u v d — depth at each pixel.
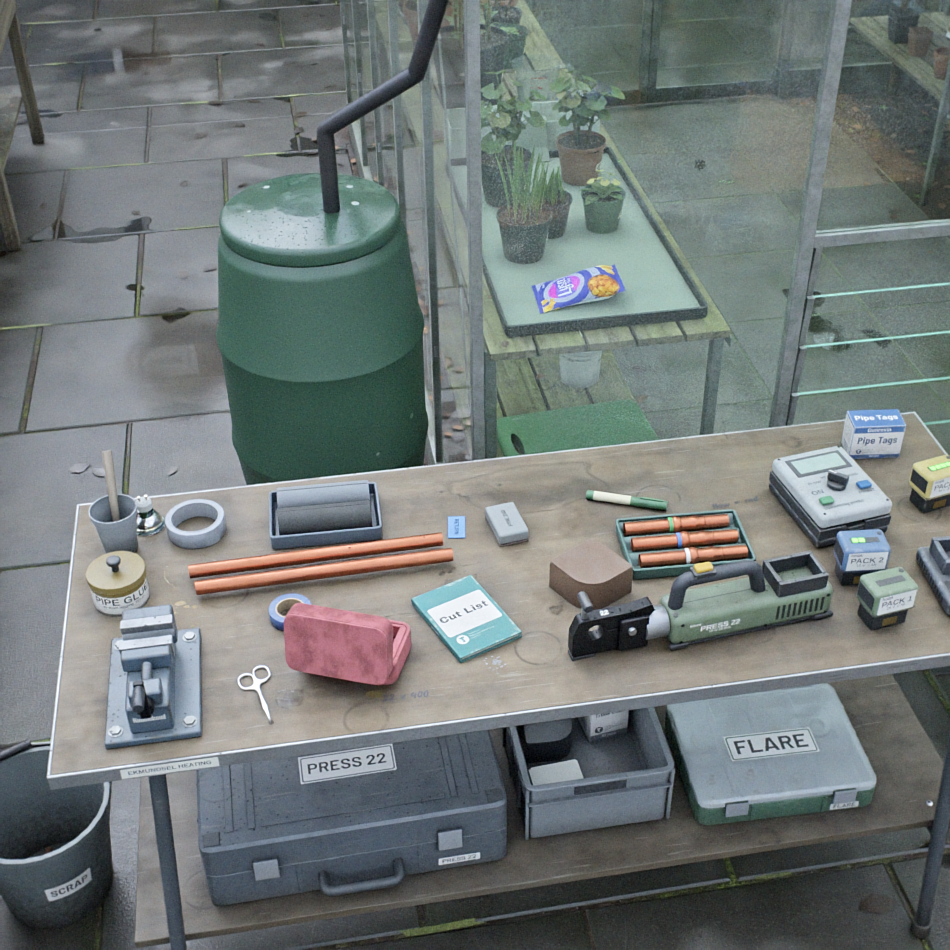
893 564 2.112
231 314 2.549
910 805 2.353
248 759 1.829
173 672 1.893
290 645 1.873
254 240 2.442
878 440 2.313
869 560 2.032
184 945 2.137
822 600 1.986
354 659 1.857
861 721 2.510
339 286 2.455
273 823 2.148
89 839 2.408
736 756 2.361
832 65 2.321
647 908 2.536
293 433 2.621
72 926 2.517
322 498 2.191
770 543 2.155
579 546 2.070
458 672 1.932
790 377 2.715
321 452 2.643
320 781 2.218
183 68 6.114
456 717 1.862
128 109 5.729
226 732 1.844
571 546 2.154
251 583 2.056
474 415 2.633
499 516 2.178
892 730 2.492
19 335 4.240
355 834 2.152
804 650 1.961
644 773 2.238
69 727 1.854
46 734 2.899
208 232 4.799
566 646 1.972
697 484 2.282
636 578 2.084
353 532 2.152
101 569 2.031
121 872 2.613
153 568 2.121
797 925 2.503
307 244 2.426
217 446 3.748
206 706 1.883
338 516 2.150
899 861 2.618
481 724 1.868
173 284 4.494
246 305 2.503
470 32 2.173
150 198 5.027
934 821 2.304
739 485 2.278
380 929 2.506
